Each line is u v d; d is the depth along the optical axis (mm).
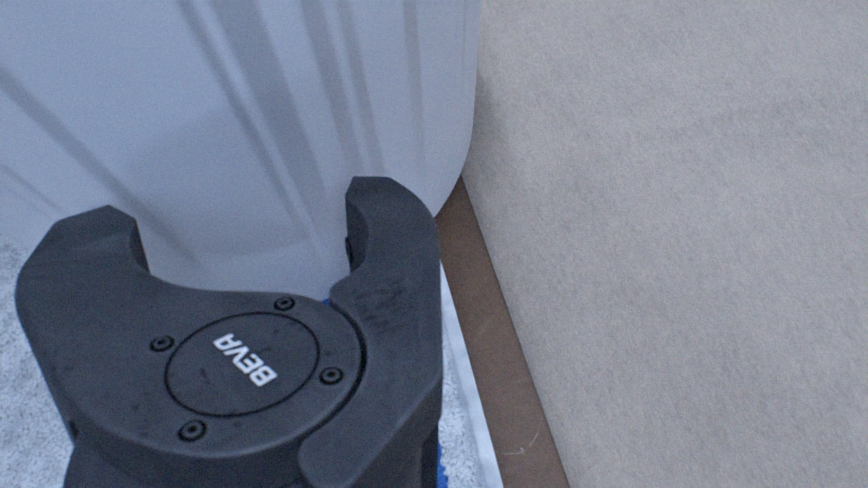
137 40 144
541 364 299
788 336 299
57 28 135
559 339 304
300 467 93
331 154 218
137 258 156
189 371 109
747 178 341
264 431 98
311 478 91
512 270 322
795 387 288
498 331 309
